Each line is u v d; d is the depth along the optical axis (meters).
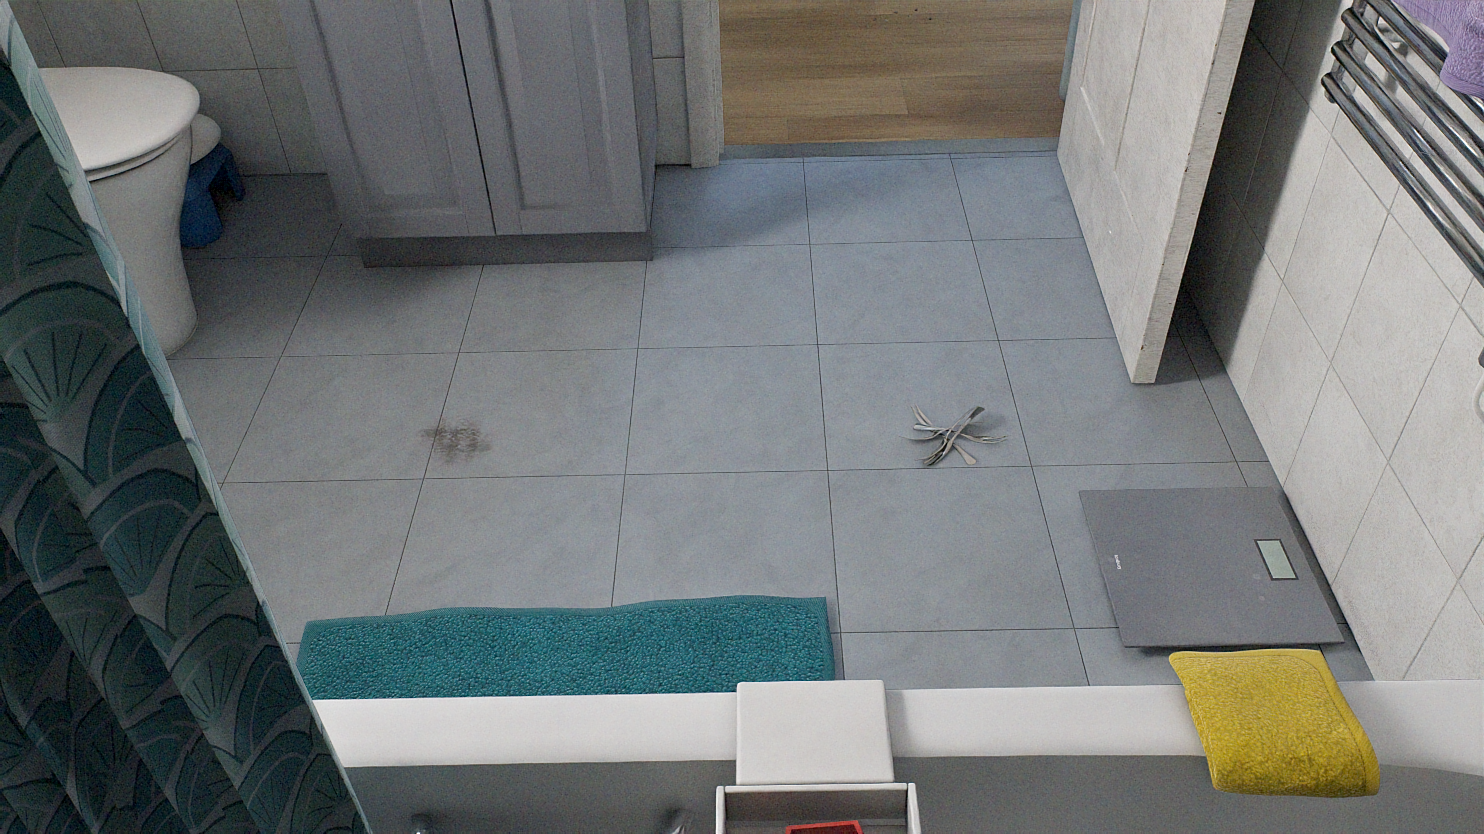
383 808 0.973
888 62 3.045
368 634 1.702
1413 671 1.508
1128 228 2.088
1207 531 1.787
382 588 1.779
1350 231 1.643
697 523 1.860
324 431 2.045
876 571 1.777
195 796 0.794
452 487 1.935
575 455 1.983
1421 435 1.477
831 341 2.193
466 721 0.964
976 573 1.769
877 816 0.921
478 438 2.021
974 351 2.160
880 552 1.805
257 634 0.759
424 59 2.074
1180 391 2.062
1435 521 1.451
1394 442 1.541
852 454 1.967
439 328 2.255
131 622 0.714
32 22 2.463
